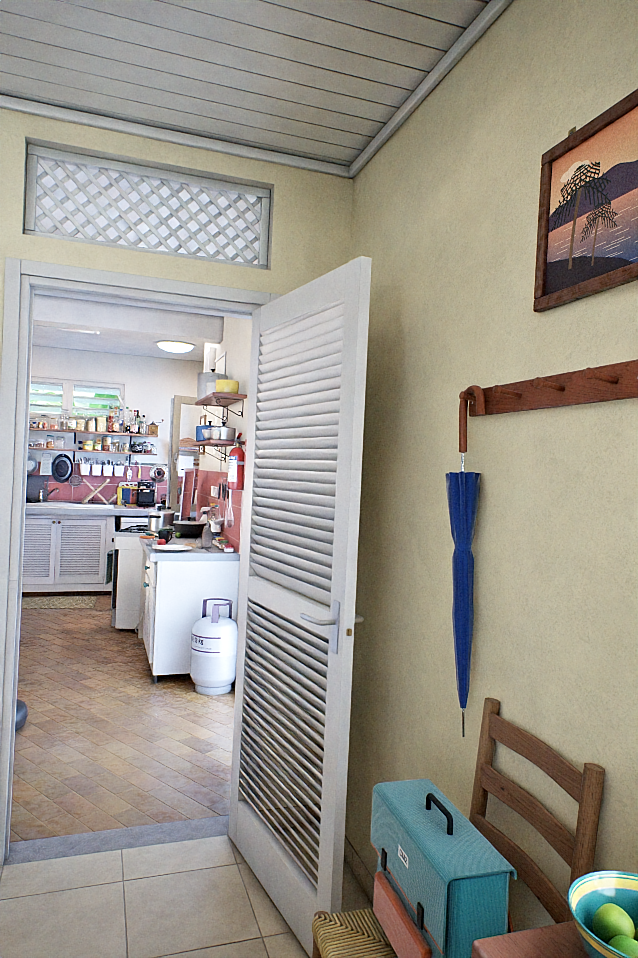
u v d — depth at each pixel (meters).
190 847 2.597
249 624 2.593
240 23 1.917
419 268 2.171
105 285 2.496
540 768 1.459
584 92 1.452
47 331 6.722
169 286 2.556
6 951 2.025
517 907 1.557
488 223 1.790
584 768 1.294
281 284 2.708
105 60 2.123
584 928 0.783
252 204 2.739
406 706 2.132
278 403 2.416
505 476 1.666
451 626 1.886
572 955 0.840
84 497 7.808
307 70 2.120
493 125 1.789
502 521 1.670
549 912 1.354
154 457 8.056
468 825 1.397
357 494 1.936
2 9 1.913
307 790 2.123
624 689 1.272
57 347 7.665
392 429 2.318
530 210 1.615
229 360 5.343
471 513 1.716
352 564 1.935
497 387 1.564
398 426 2.273
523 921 1.535
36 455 7.645
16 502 2.419
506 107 1.734
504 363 1.690
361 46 1.990
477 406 1.680
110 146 2.491
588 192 1.409
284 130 2.498
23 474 2.461
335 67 2.098
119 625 5.779
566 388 1.438
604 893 0.886
